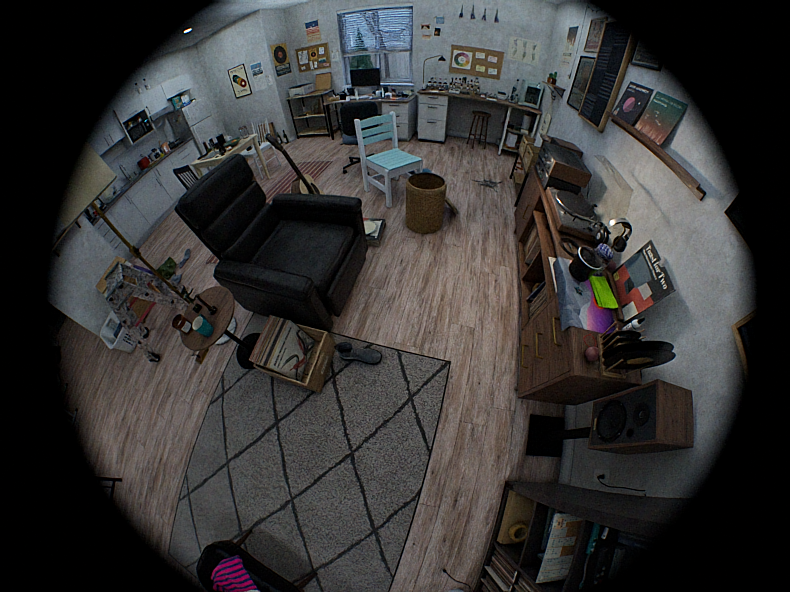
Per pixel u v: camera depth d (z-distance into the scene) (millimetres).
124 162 1814
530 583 441
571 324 860
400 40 2399
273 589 475
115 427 1029
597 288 947
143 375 1354
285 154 1500
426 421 1313
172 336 1585
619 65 704
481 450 1207
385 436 1266
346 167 2815
